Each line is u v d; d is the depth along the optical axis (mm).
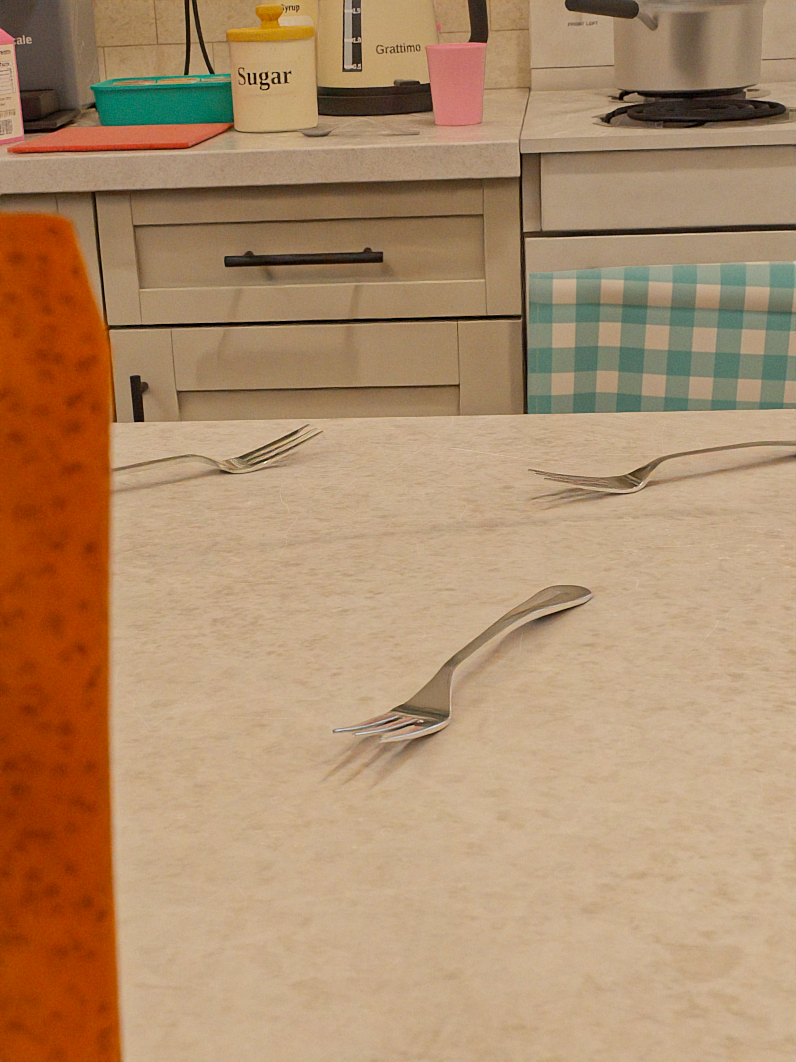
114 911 132
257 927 403
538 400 1857
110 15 2476
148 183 1905
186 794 467
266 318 1971
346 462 754
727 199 1867
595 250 1883
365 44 2162
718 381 1842
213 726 507
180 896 417
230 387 1999
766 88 2278
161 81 2210
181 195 1936
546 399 1857
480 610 584
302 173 1887
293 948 394
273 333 1975
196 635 574
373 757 483
